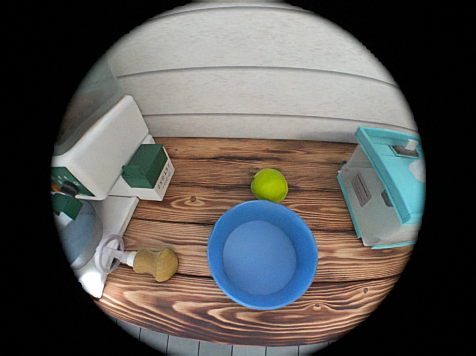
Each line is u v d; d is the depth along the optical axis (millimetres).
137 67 335
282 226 283
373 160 246
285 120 426
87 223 291
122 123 274
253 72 339
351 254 263
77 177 199
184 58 322
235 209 265
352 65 300
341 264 254
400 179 223
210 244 228
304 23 253
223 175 382
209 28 275
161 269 216
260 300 199
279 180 290
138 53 310
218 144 455
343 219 305
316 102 379
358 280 240
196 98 394
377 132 284
